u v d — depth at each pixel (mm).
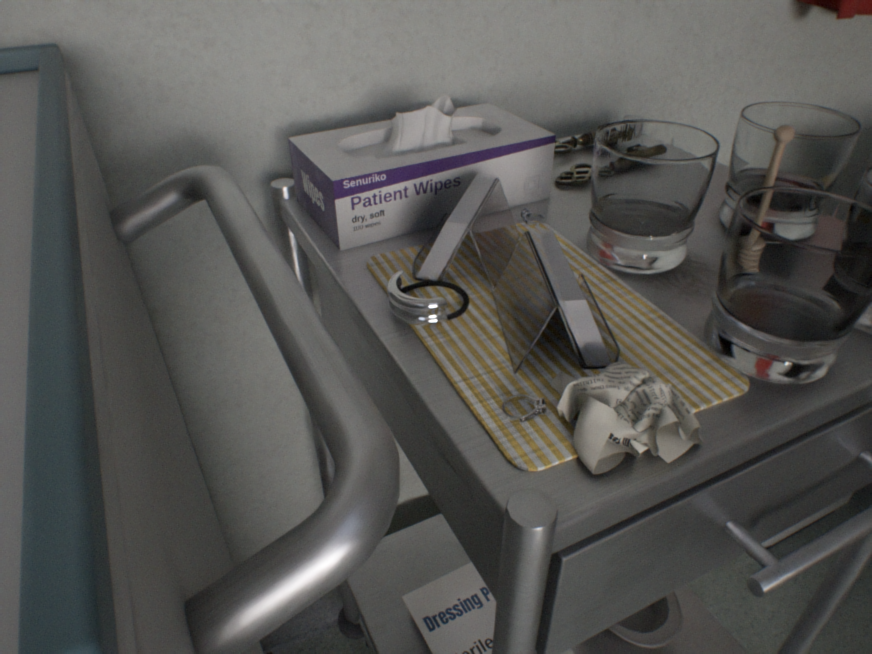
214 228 671
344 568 212
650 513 336
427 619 849
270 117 636
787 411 360
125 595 126
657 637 812
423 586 888
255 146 644
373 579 929
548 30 724
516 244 517
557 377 371
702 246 517
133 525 160
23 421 157
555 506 294
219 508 891
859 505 1358
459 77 705
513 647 346
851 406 385
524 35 714
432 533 993
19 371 173
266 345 780
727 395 368
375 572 938
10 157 303
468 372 386
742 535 381
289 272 335
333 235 519
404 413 494
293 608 209
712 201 587
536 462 328
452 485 436
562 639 369
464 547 450
